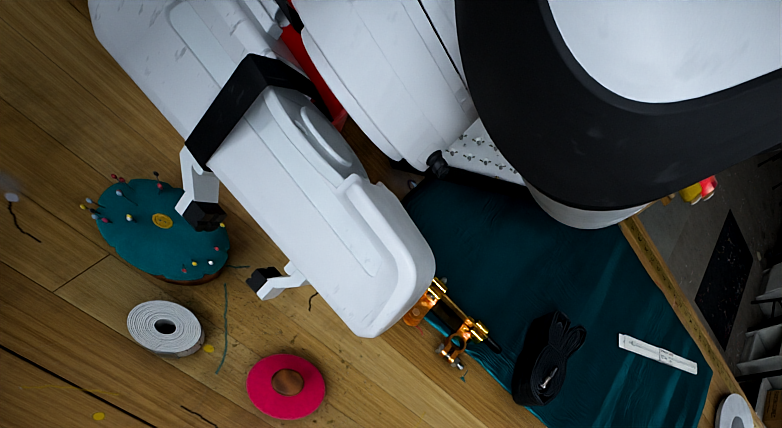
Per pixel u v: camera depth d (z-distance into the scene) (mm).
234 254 302
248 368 303
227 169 193
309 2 140
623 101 81
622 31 74
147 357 267
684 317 749
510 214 484
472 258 443
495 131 104
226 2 159
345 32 141
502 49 85
